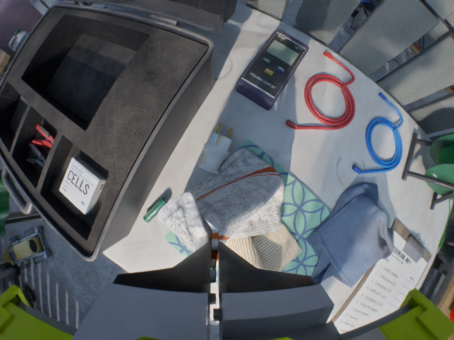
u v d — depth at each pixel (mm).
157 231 298
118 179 203
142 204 287
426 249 293
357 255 275
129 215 253
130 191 216
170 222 141
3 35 608
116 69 287
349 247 284
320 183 301
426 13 119
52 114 208
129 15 209
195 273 71
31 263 1014
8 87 225
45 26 218
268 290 60
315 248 290
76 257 1021
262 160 282
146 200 301
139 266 295
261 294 56
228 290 60
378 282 287
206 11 205
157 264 296
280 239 290
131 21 214
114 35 255
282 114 307
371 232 260
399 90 295
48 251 1021
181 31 207
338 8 230
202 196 232
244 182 211
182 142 305
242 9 318
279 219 280
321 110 307
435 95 1073
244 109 307
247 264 82
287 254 289
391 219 297
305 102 308
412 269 287
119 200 197
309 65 311
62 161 228
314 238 289
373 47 256
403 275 286
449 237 616
